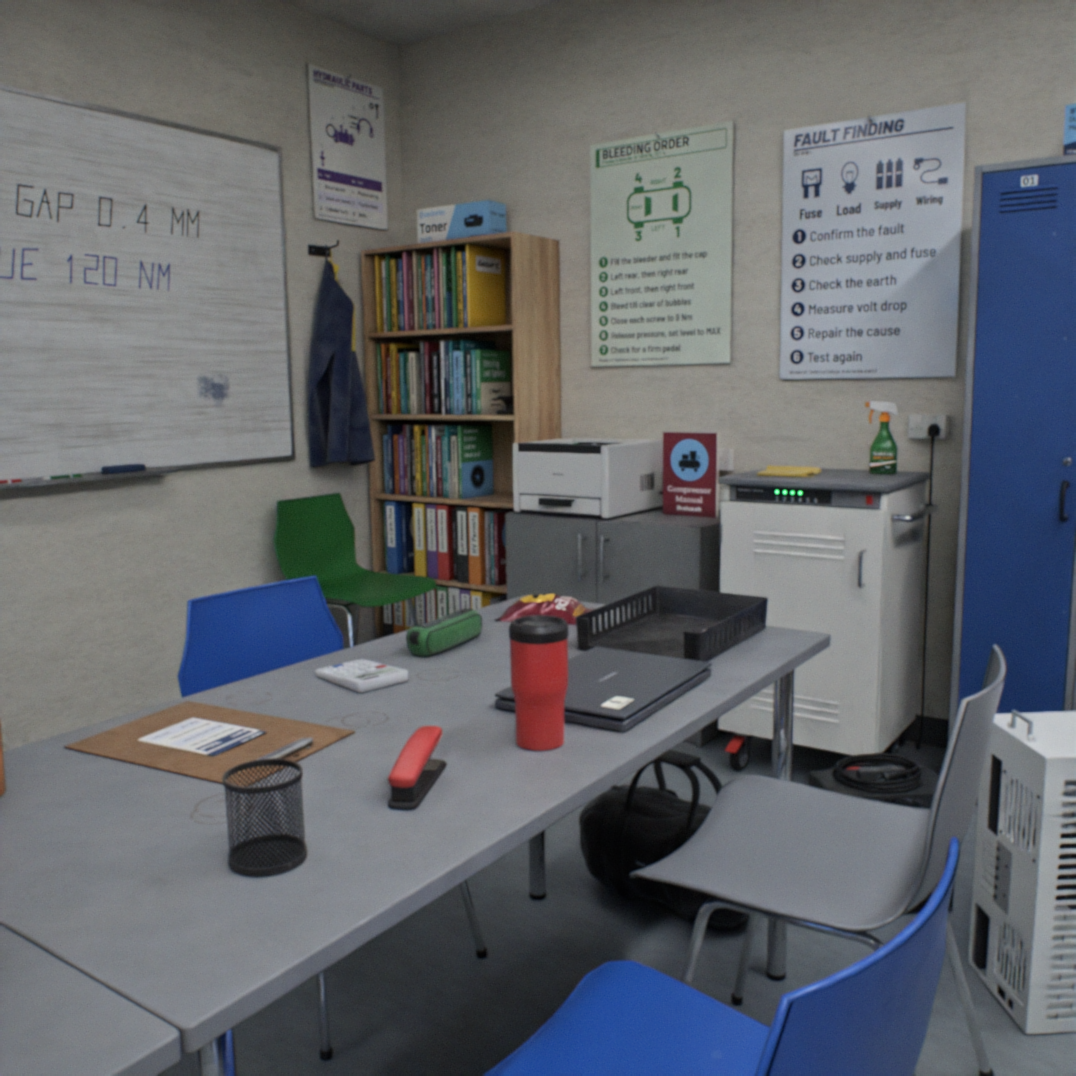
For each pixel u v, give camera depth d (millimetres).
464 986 2067
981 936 2071
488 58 4069
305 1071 1810
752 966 2122
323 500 4071
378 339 4295
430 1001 2017
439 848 1089
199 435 3632
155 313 3448
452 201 4267
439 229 4057
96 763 1349
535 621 1413
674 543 3346
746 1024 1184
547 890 2460
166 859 1069
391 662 1833
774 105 3425
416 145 4340
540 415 3967
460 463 4080
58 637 3259
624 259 3818
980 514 2790
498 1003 2008
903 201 3213
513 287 3778
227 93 3634
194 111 3527
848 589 2894
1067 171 2558
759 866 1619
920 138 3159
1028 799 1854
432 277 4040
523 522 3694
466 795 1230
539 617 1415
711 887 1505
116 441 3364
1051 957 1864
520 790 1243
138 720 1516
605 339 3910
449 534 4149
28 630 3175
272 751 1379
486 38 4062
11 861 1066
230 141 3644
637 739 1417
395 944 2228
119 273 3326
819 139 3340
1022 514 2728
